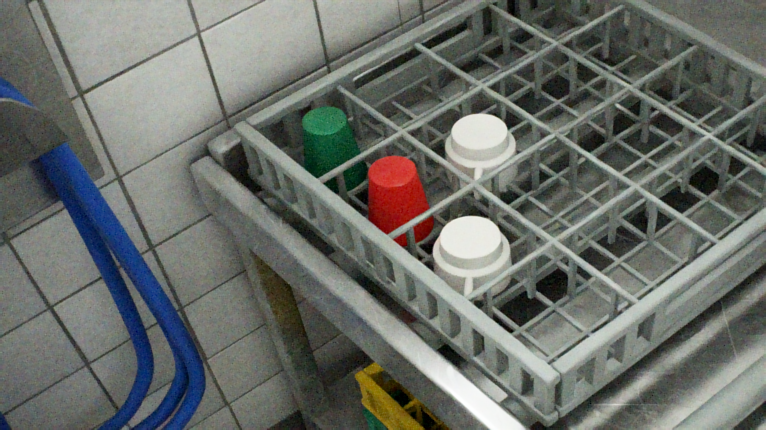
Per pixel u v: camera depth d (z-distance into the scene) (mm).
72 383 1508
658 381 1173
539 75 1351
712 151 1294
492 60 1439
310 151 1265
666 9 1470
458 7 1382
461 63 1443
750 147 1391
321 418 1826
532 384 1119
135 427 1517
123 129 1278
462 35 1417
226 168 1356
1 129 964
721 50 1287
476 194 1250
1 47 1075
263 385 1820
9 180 1190
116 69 1215
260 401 1846
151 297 1281
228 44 1297
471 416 1085
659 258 1286
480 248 1143
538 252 1120
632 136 1423
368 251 1195
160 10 1201
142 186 1357
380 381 1684
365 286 1299
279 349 1670
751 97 1343
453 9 1380
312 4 1340
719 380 1166
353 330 1224
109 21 1167
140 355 1451
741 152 1295
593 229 1253
